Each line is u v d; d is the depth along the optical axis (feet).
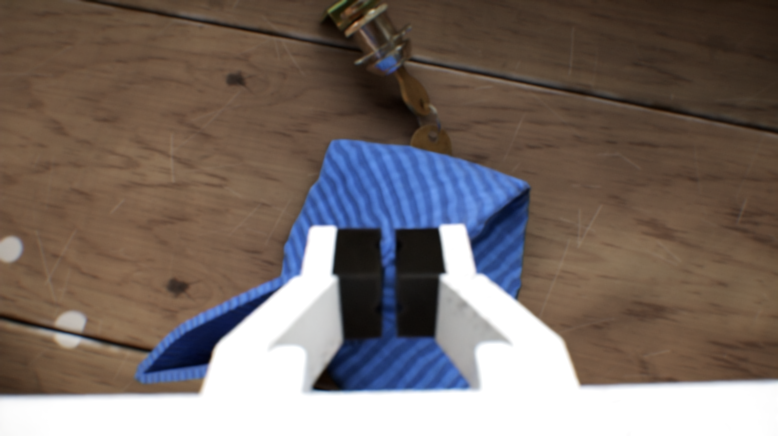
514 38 0.794
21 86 0.779
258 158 0.758
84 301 0.720
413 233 0.339
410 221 0.617
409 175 0.646
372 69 0.703
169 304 0.719
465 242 0.330
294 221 0.740
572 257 0.730
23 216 0.742
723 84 0.779
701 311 0.716
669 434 0.192
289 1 0.806
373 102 0.773
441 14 0.801
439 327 0.329
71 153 0.760
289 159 0.757
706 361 0.704
